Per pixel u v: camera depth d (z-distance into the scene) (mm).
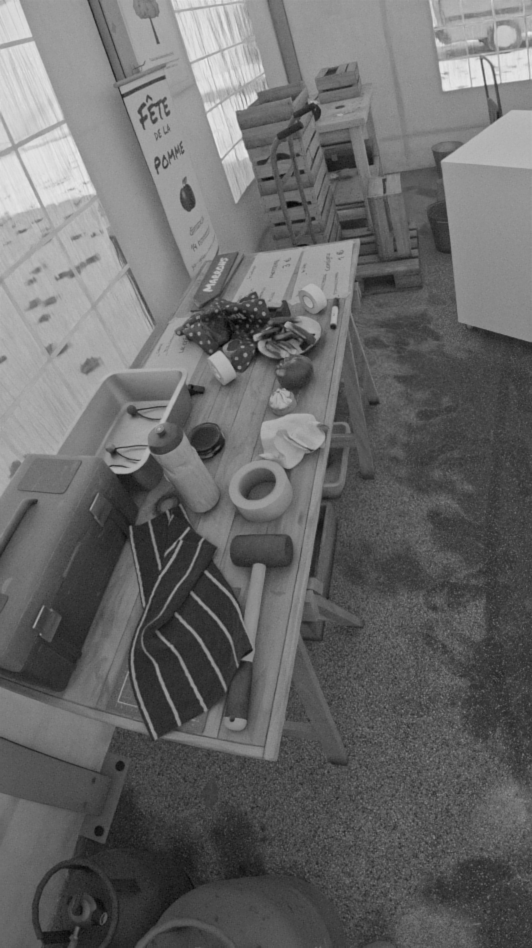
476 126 4059
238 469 994
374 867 759
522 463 1652
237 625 683
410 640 1232
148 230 1784
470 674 1110
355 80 3401
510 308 2041
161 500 952
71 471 833
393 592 1371
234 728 550
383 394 2123
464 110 4001
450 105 3994
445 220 2838
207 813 910
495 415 1871
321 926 552
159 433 823
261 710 582
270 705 587
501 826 779
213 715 584
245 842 842
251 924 482
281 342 1286
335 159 3962
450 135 4136
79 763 960
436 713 1044
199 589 766
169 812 917
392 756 975
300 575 763
